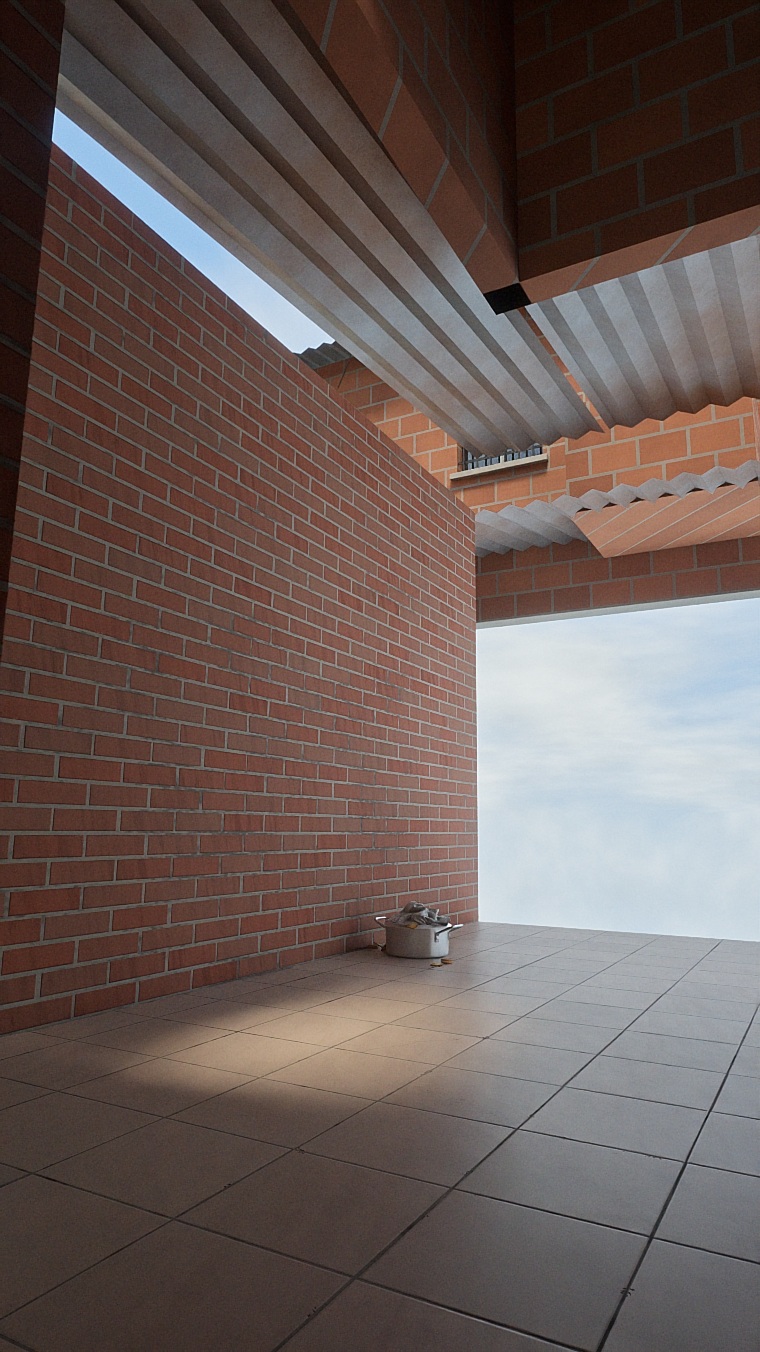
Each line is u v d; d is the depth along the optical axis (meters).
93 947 2.416
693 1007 2.613
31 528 2.339
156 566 2.770
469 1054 2.034
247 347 3.327
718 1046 2.143
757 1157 1.415
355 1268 1.041
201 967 2.811
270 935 3.161
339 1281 1.011
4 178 1.001
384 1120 1.568
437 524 4.876
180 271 2.997
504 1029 2.292
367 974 3.117
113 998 2.467
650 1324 0.932
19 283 1.008
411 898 4.213
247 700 3.148
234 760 3.052
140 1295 0.975
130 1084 1.763
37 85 1.057
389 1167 1.352
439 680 4.728
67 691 2.405
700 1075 1.886
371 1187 1.276
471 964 3.379
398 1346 0.886
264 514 3.341
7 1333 0.899
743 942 4.170
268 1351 0.874
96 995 2.412
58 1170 1.322
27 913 2.230
